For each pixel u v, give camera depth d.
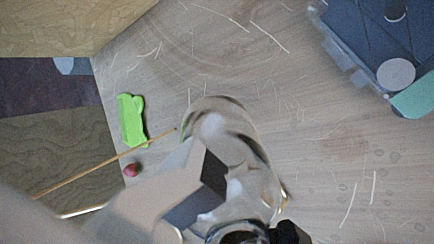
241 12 0.272
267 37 0.259
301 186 0.266
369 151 0.221
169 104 0.369
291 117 0.259
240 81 0.288
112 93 0.458
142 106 0.399
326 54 0.228
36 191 0.981
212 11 0.294
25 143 0.984
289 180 0.274
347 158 0.233
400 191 0.212
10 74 3.707
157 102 0.385
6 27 0.303
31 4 0.273
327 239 0.260
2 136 0.937
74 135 1.120
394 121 0.206
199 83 0.326
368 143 0.220
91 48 0.438
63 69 1.903
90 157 1.152
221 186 0.068
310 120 0.248
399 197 0.214
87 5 0.304
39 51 0.393
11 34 0.322
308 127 0.250
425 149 0.197
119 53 0.422
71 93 2.586
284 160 0.273
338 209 0.247
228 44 0.289
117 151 0.485
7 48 0.355
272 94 0.267
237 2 0.272
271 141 0.278
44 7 0.285
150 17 0.360
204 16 0.302
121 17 0.358
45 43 0.372
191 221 0.070
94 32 0.381
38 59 2.953
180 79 0.346
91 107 1.199
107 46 0.440
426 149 0.197
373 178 0.223
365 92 0.215
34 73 3.113
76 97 2.533
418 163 0.201
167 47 0.350
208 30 0.302
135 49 0.394
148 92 0.394
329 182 0.248
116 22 0.368
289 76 0.252
